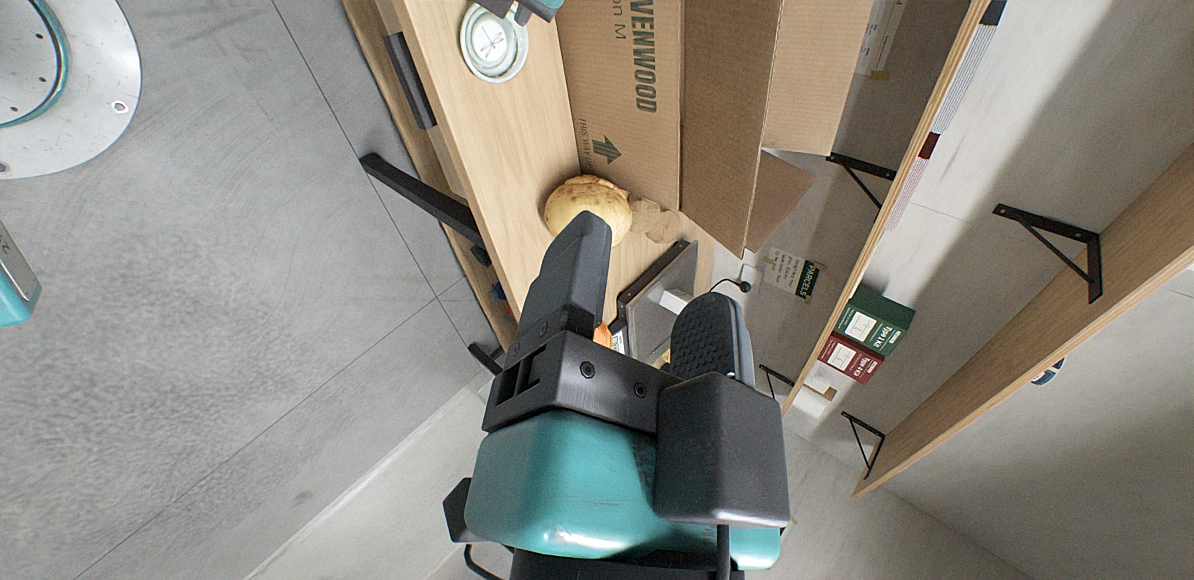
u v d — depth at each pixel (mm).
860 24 476
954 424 767
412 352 1674
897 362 1052
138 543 1079
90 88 634
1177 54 410
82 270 759
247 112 882
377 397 1627
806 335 1258
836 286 1059
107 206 751
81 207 718
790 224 1049
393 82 957
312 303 1240
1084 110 504
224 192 919
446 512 175
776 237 1111
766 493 88
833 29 494
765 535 112
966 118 622
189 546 1218
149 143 764
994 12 441
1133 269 449
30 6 499
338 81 1007
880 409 1204
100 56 625
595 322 116
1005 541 1124
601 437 93
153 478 1047
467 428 2212
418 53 397
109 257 789
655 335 1106
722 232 492
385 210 1302
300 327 1241
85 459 893
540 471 84
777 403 107
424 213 1425
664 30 396
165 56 721
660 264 1009
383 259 1380
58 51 548
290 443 1385
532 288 151
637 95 481
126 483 993
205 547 1268
